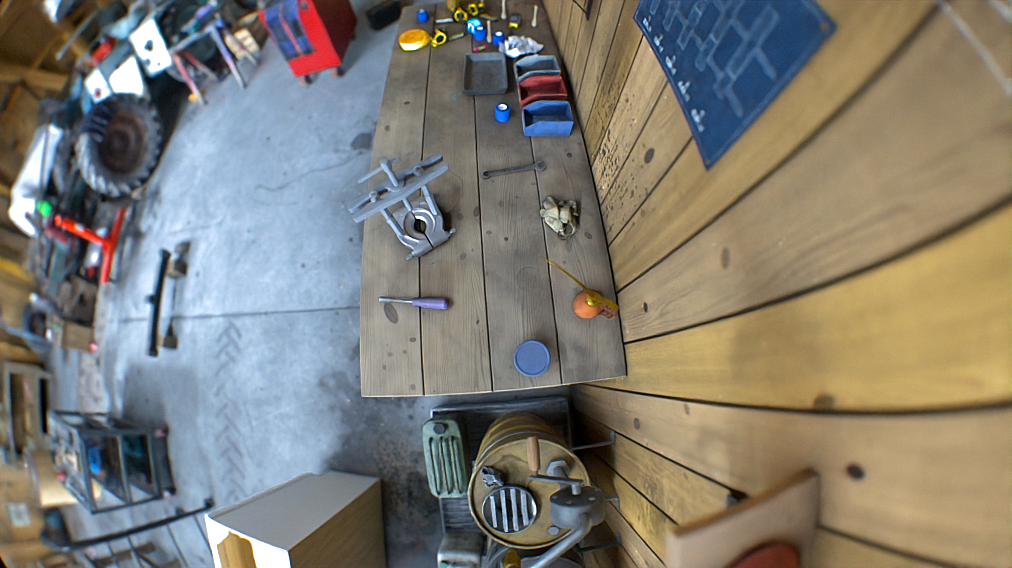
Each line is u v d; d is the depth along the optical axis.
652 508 0.649
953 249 0.090
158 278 1.539
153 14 1.250
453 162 1.013
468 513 1.436
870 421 0.167
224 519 0.674
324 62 2.076
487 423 1.576
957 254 0.087
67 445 0.595
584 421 1.374
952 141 0.073
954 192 0.082
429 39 1.186
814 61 0.192
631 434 0.815
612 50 0.692
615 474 0.942
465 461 1.228
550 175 1.003
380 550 1.300
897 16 0.076
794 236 0.281
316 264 1.810
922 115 0.095
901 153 0.128
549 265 0.922
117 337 1.594
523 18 1.267
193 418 1.490
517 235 0.944
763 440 0.324
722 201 0.410
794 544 0.194
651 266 0.677
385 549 1.360
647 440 0.709
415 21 1.264
